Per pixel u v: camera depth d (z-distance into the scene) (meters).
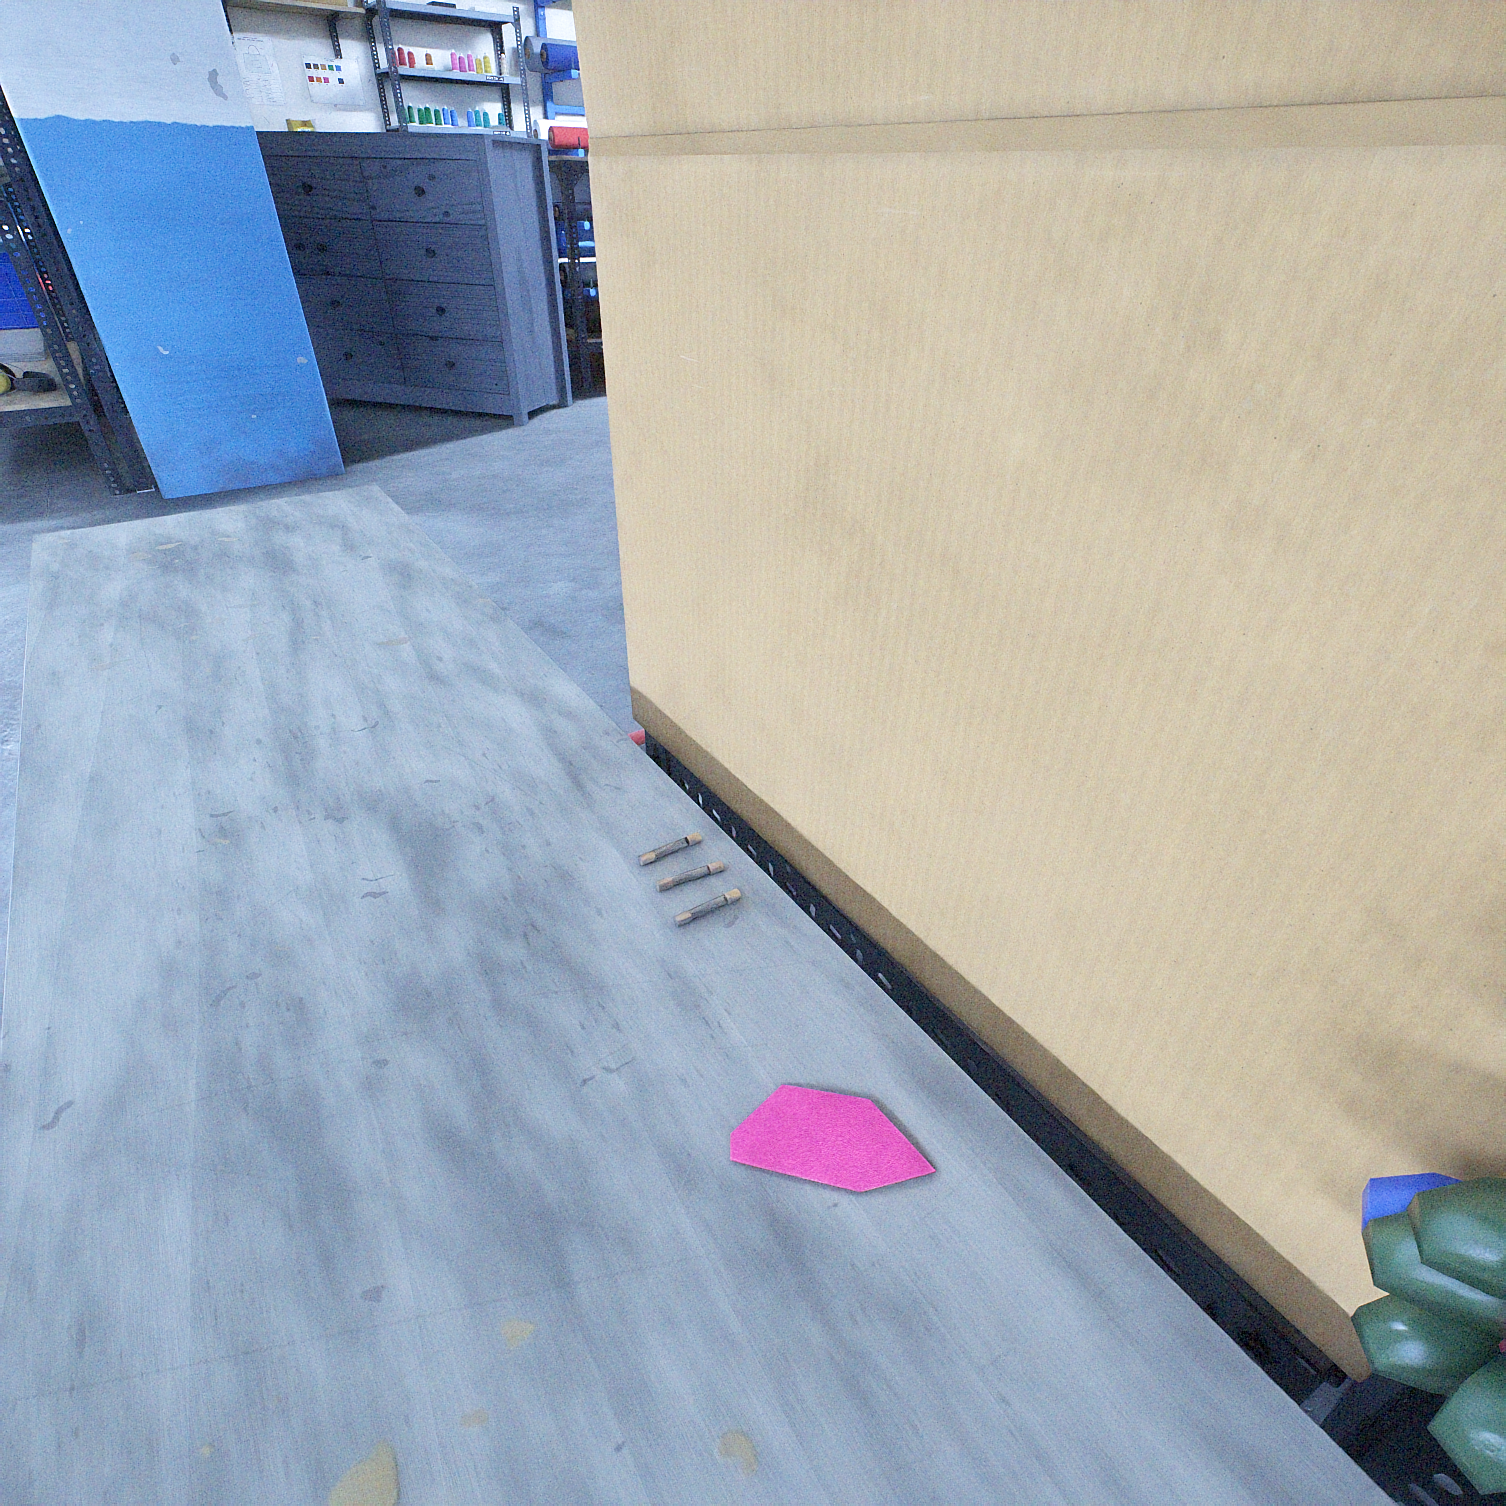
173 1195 0.321
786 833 0.560
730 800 0.614
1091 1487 0.255
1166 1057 0.352
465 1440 0.261
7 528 2.168
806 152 0.355
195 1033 0.381
